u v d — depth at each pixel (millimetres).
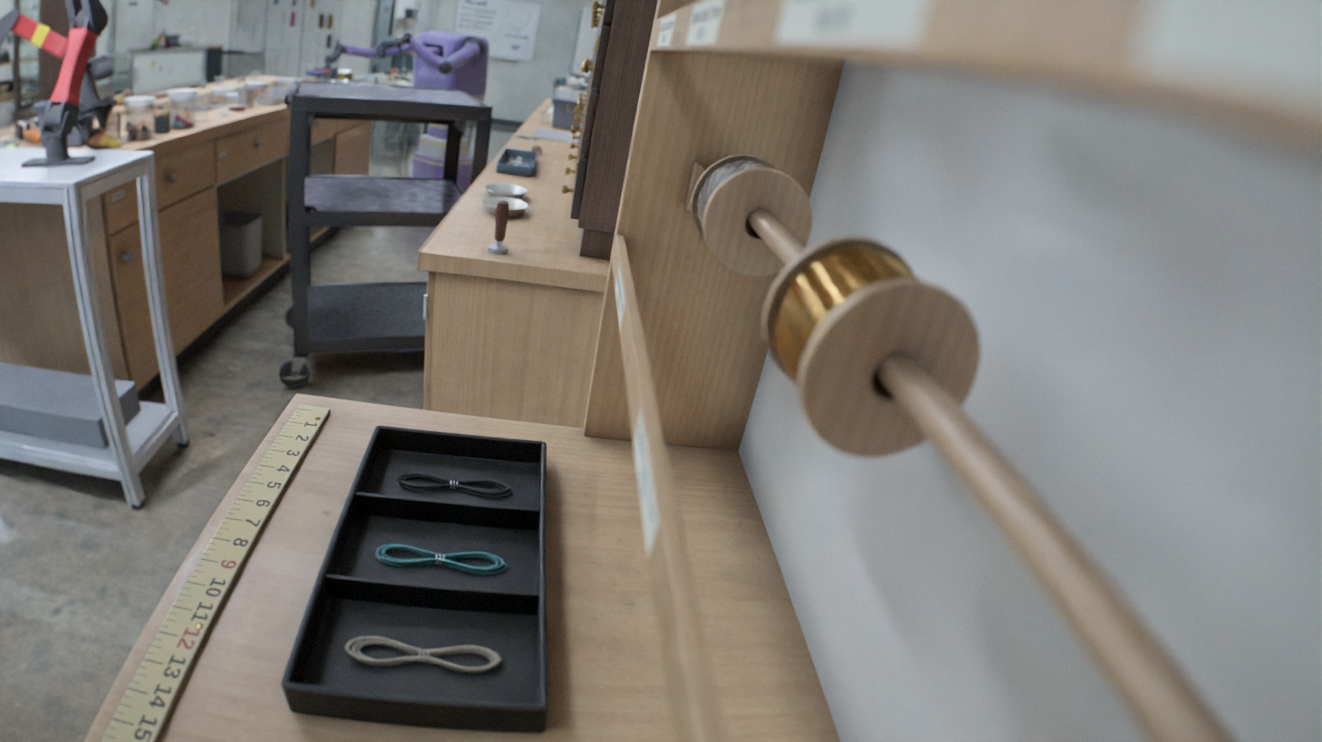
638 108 548
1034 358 287
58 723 862
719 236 448
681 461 692
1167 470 202
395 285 2683
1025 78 70
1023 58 68
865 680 392
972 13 79
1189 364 198
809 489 529
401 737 346
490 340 1220
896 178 440
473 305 1182
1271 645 144
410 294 2629
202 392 1992
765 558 575
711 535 591
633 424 346
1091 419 246
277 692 346
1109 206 244
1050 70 64
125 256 1544
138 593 1221
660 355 662
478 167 2102
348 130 3445
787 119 565
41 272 1467
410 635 414
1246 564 161
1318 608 131
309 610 380
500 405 1288
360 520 502
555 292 1192
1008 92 317
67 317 1548
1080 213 262
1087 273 256
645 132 557
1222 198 185
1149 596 199
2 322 1505
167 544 1382
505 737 365
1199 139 195
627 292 463
